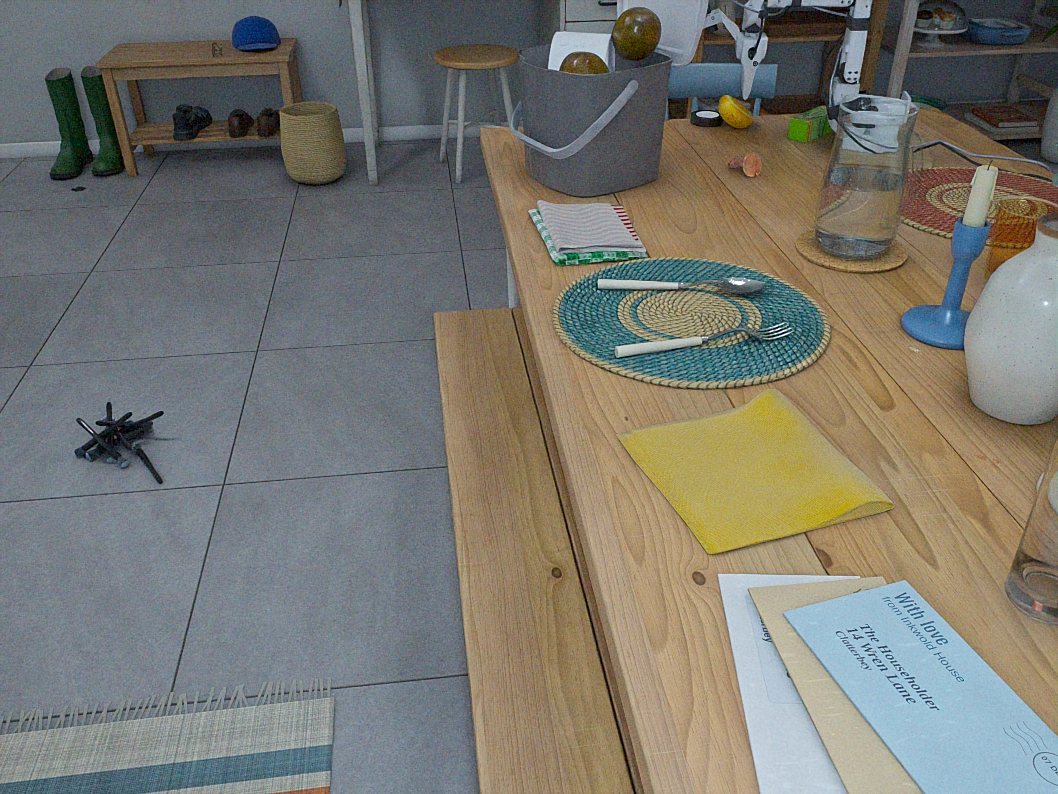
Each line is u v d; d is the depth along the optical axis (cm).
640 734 59.8
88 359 250.2
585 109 132.7
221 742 146.8
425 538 188.0
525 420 143.5
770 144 161.8
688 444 85.6
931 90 429.9
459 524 122.9
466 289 284.3
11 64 376.6
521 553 118.1
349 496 199.6
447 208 341.4
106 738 147.7
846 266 117.7
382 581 177.7
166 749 145.8
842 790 55.8
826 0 143.5
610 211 132.4
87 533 190.2
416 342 256.5
